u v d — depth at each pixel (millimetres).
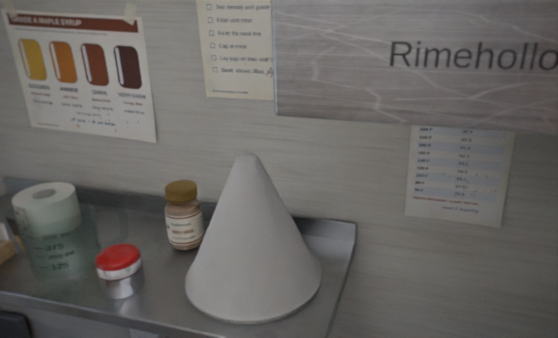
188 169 832
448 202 708
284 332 591
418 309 803
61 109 862
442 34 203
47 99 862
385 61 214
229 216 614
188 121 791
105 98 822
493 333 777
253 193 608
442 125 219
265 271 610
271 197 624
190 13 712
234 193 612
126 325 632
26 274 719
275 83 235
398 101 220
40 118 886
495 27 196
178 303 647
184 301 650
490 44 199
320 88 229
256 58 708
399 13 205
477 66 203
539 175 653
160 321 615
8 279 709
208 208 846
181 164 832
